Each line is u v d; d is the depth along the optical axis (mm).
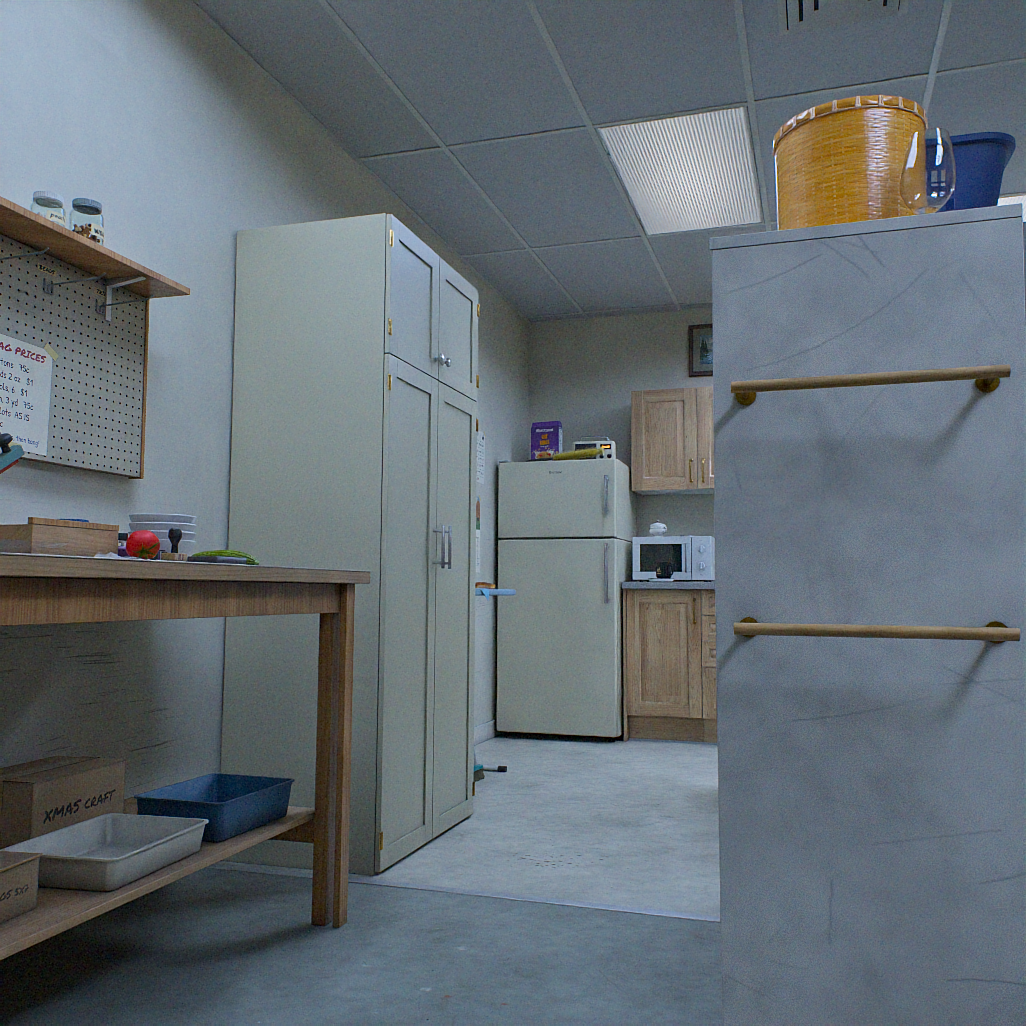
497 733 5730
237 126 3290
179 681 2932
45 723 2433
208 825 2212
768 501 1330
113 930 2459
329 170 3902
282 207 3552
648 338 6307
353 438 3052
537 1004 2022
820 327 1328
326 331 3112
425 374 3315
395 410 3073
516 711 5619
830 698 1286
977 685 1235
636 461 5938
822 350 1325
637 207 4594
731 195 4457
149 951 2316
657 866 3034
